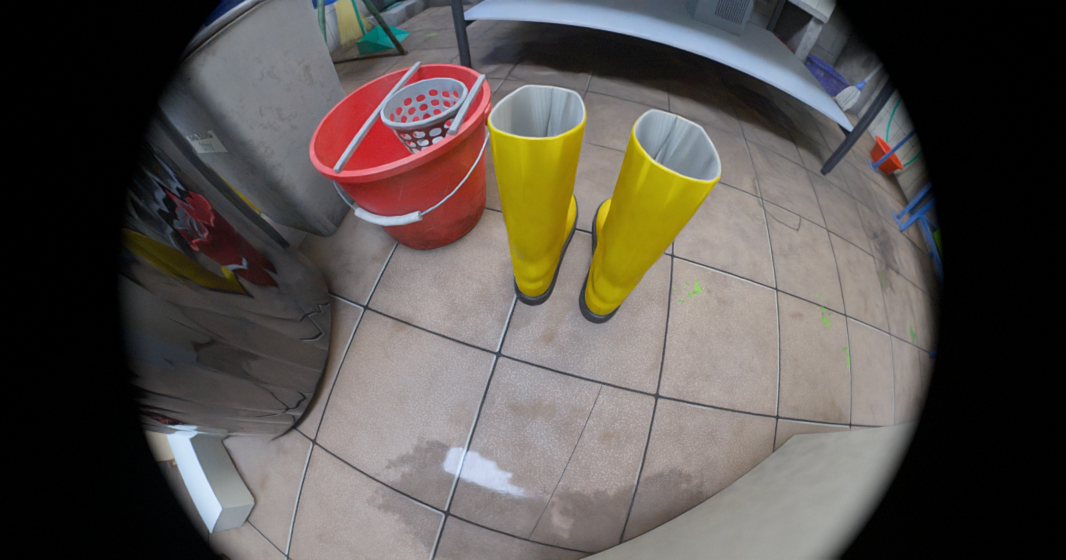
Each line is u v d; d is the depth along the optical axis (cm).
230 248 26.6
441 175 41.3
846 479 18.6
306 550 32.3
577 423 45.5
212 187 24.4
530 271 42.4
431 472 41.8
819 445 30.7
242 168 37.8
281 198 46.3
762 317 52.3
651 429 44.5
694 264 57.9
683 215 22.5
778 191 68.7
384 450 43.0
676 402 46.2
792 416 42.7
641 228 25.9
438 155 36.3
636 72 94.8
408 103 53.4
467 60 86.2
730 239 60.8
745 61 64.6
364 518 37.2
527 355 50.6
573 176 28.3
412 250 60.0
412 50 109.8
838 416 40.8
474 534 37.3
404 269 58.1
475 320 53.4
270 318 33.5
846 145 59.3
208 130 27.2
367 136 52.5
